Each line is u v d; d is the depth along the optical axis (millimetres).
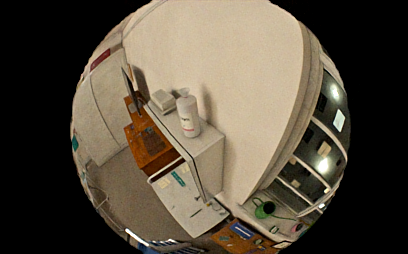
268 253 510
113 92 1839
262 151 350
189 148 430
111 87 1752
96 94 1527
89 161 2198
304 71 177
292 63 166
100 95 1622
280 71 196
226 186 735
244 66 255
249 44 211
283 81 203
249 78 264
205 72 367
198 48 327
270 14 120
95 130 1792
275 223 586
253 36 191
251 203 735
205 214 1041
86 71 1159
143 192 1886
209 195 731
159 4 266
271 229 544
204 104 464
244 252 642
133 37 801
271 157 331
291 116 242
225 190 794
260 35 178
